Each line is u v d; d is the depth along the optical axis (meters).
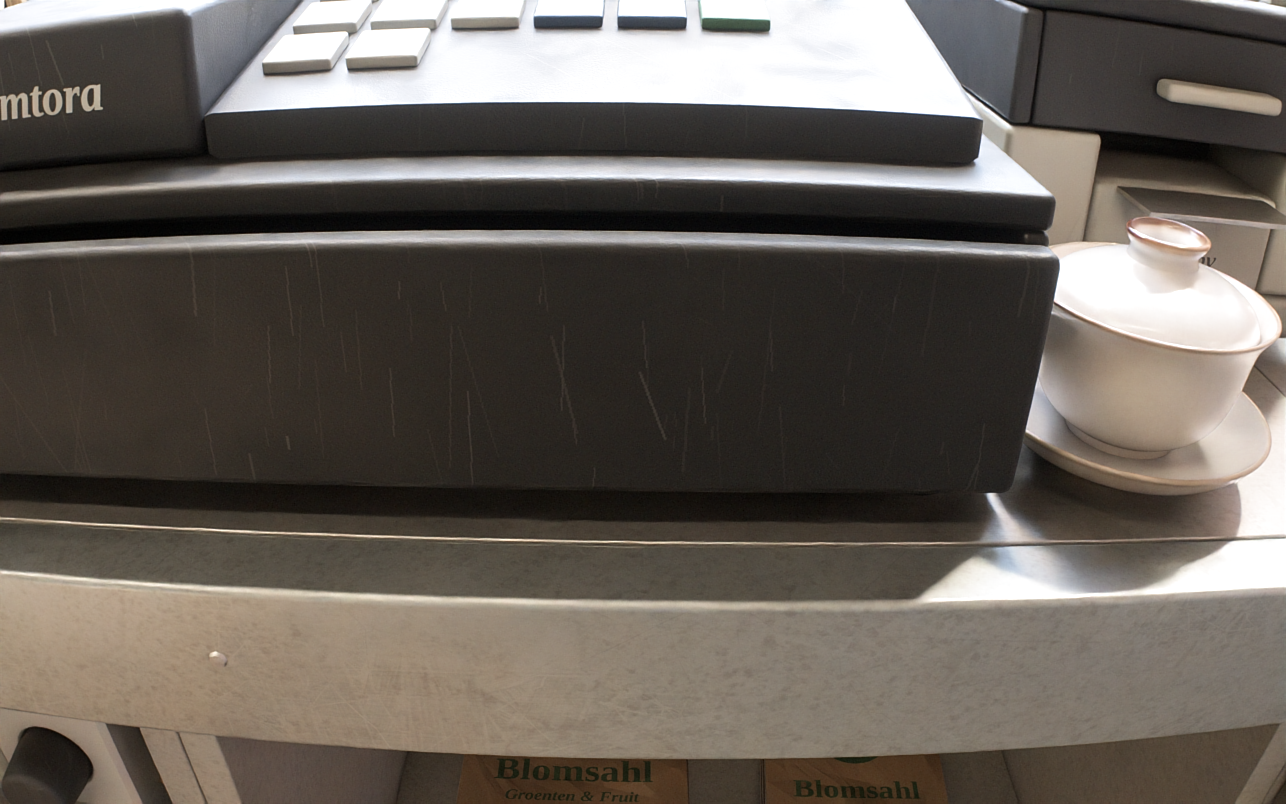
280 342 0.285
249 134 0.299
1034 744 0.325
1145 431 0.318
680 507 0.333
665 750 0.323
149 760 0.434
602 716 0.315
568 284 0.276
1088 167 0.403
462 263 0.273
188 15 0.282
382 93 0.301
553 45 0.331
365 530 0.318
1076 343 0.319
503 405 0.295
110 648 0.304
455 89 0.303
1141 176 0.423
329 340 0.284
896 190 0.279
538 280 0.275
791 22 0.353
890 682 0.308
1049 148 0.400
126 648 0.304
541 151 0.301
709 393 0.293
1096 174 0.420
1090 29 0.373
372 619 0.294
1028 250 0.275
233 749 0.400
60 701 0.319
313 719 0.318
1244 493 0.341
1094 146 0.399
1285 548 0.311
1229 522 0.325
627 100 0.296
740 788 0.714
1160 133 0.394
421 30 0.332
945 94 0.308
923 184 0.281
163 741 0.386
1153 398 0.309
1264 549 0.311
